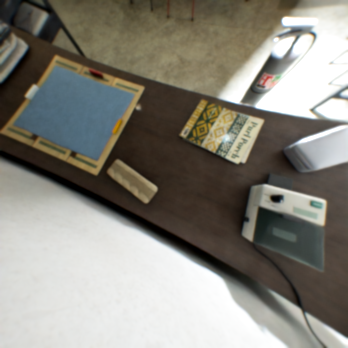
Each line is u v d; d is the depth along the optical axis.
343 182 0.486
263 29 1.885
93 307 0.199
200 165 0.555
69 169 0.628
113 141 0.628
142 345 0.186
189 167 0.559
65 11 2.424
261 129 0.557
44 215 0.360
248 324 0.325
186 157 0.571
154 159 0.587
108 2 2.361
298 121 0.547
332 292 0.433
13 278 0.199
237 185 0.520
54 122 0.687
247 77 1.770
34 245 0.259
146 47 2.098
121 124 0.643
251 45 1.862
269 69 1.156
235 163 0.539
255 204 0.446
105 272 0.259
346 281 0.435
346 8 1.781
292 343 0.358
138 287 0.260
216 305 0.323
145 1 2.271
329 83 1.606
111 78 0.711
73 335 0.168
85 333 0.173
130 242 0.405
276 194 0.408
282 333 0.369
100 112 0.669
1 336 0.154
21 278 0.202
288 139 0.536
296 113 1.590
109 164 0.609
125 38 2.183
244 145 0.539
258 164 0.528
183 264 0.425
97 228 0.401
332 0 1.827
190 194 0.534
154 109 0.645
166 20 2.149
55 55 0.792
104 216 0.511
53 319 0.174
